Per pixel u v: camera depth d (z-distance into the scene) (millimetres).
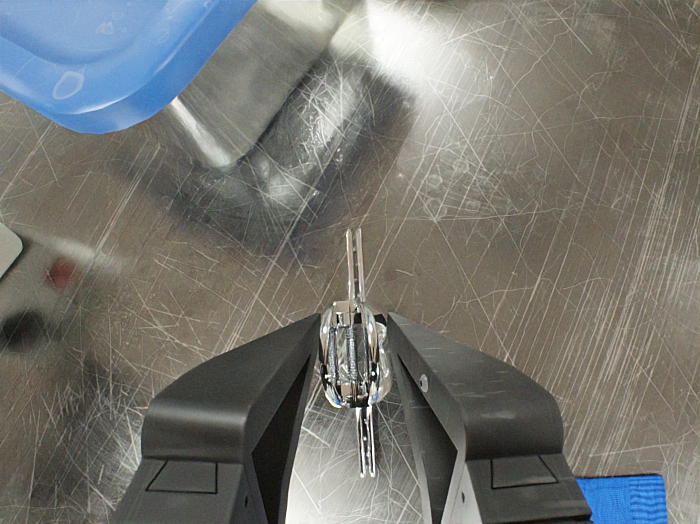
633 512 155
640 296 177
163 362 174
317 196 190
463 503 68
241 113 200
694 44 207
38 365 174
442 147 194
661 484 158
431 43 207
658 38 208
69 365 174
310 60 206
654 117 197
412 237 185
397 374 129
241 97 202
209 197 191
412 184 190
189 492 60
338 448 166
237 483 62
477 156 193
